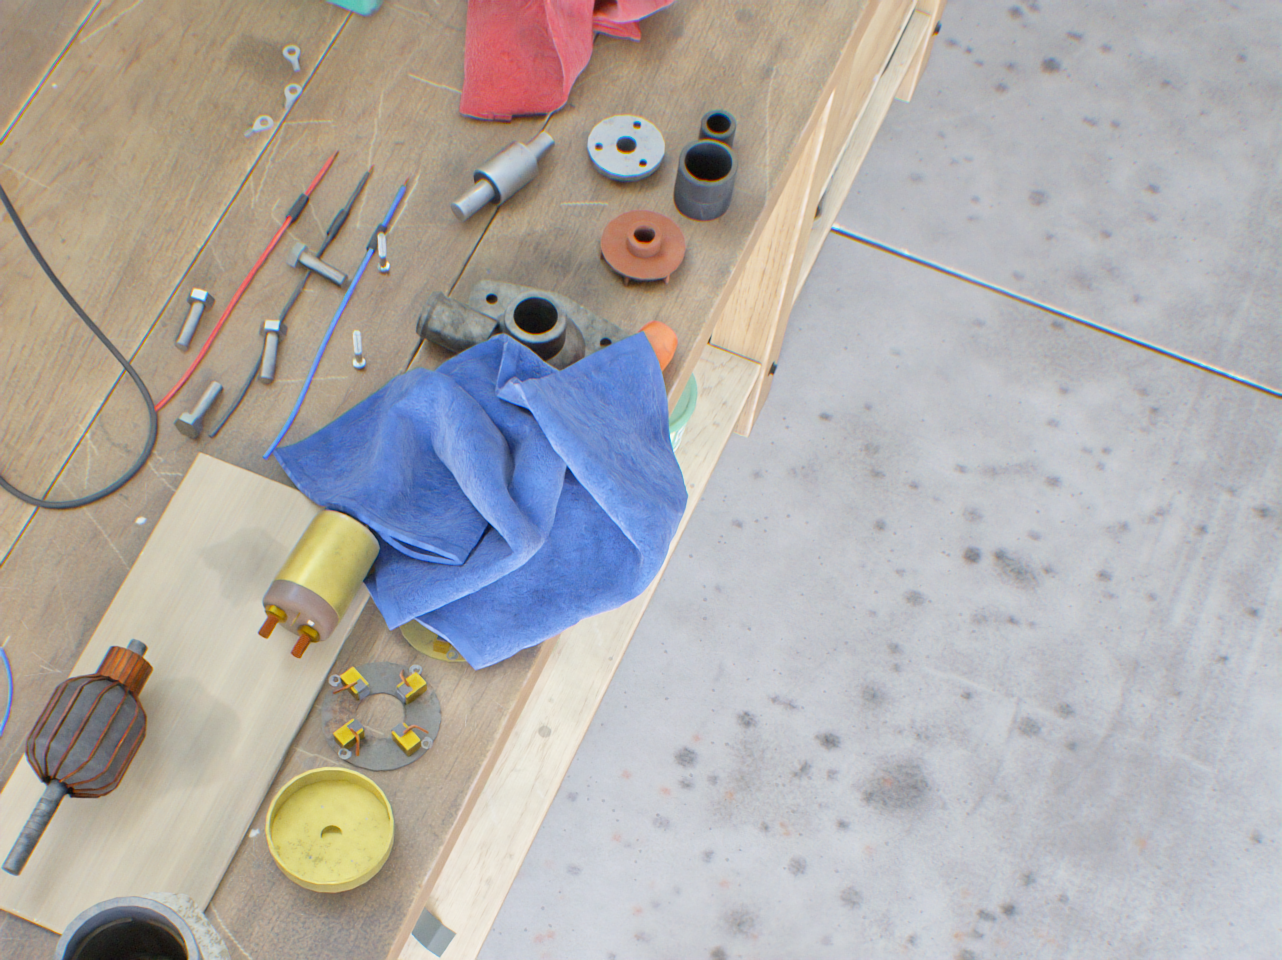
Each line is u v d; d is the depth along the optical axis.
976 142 2.590
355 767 1.261
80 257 1.405
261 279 1.401
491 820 2.042
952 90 2.622
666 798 2.228
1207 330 2.486
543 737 2.078
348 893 1.229
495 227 1.423
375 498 1.284
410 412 1.312
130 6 1.492
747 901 2.184
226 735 1.259
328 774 1.237
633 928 2.169
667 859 2.200
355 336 1.339
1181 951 2.174
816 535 2.361
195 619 1.290
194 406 1.347
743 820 2.220
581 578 1.301
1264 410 2.443
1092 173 2.575
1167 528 2.376
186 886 1.220
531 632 1.281
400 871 1.235
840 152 2.100
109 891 1.218
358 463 1.325
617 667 2.203
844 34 1.499
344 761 1.263
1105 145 2.593
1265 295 2.509
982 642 2.312
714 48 1.491
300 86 1.468
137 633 1.285
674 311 1.400
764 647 2.303
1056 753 2.260
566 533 1.305
